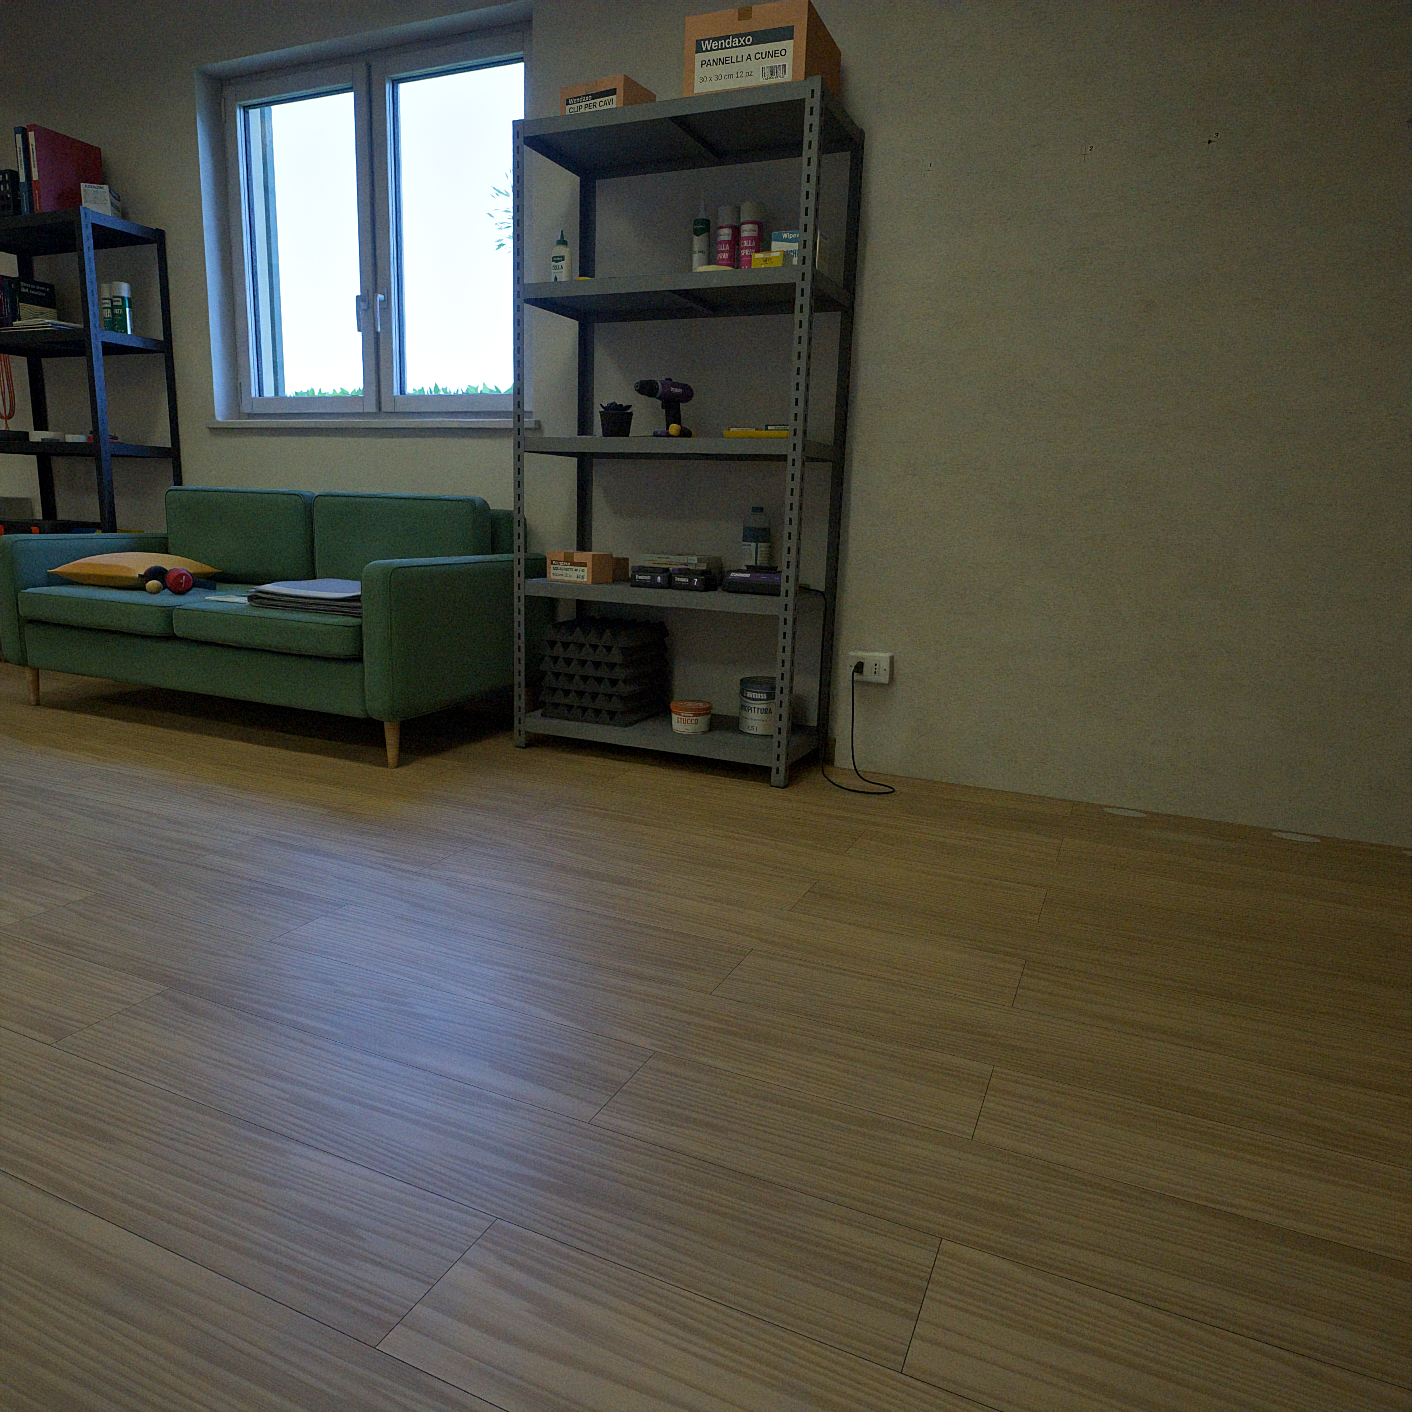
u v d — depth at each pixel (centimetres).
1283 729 251.4
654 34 295.7
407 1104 127.6
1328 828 251.1
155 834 223.0
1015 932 186.8
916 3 257.8
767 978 165.1
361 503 335.1
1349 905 206.0
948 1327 95.6
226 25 359.8
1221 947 183.4
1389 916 200.9
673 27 293.0
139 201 391.8
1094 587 264.1
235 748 299.3
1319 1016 158.9
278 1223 106.1
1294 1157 123.2
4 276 400.8
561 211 317.8
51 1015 145.8
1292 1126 129.5
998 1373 90.7
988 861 224.6
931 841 236.9
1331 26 223.6
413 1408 85.2
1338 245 229.9
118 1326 92.4
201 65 367.6
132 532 401.9
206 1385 86.6
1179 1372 91.5
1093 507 260.9
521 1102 128.8
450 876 204.5
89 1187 110.5
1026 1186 116.1
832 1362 91.2
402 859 213.1
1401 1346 95.3
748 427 291.1
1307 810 252.3
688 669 327.0
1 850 210.1
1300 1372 91.9
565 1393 87.1
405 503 327.5
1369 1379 91.4
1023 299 259.3
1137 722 265.4
